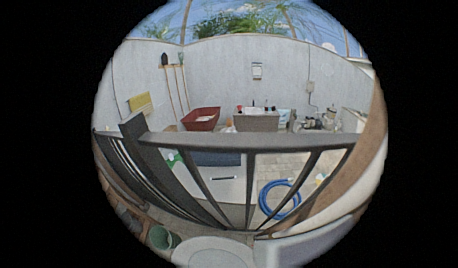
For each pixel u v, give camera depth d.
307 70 1.836
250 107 2.314
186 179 0.385
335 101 2.079
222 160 0.431
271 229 0.290
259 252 0.052
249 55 1.847
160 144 0.120
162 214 0.783
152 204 0.811
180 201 0.233
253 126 2.086
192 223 0.786
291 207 0.927
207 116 2.217
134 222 0.320
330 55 1.446
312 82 1.882
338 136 0.110
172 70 1.630
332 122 1.950
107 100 0.426
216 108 2.281
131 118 0.111
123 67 0.527
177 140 0.121
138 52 0.670
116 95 0.559
